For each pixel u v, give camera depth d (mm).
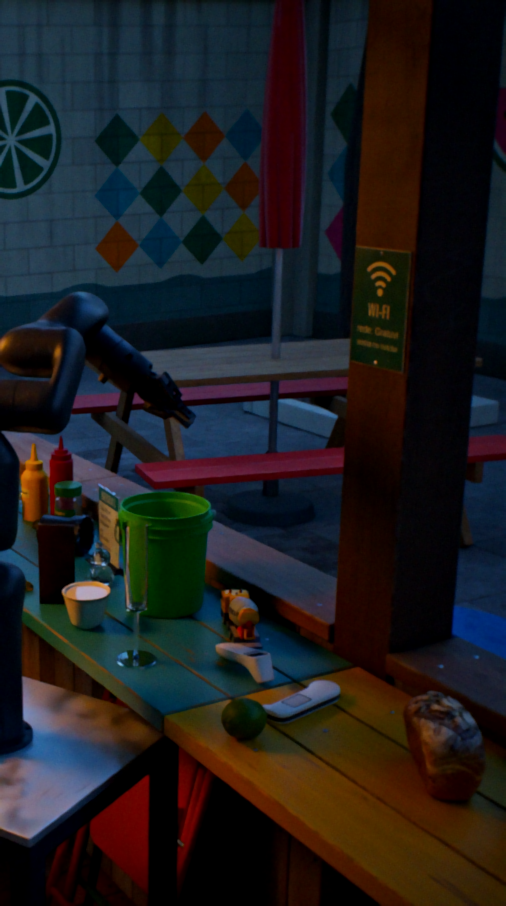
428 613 2049
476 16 1776
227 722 1848
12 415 1979
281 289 5692
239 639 2174
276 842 2439
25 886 1835
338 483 6468
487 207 1877
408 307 1874
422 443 1945
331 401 6527
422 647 2049
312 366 5567
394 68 1827
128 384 2335
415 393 1912
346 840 1605
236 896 2608
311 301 10529
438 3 1743
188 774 2477
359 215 1942
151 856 2198
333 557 5399
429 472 1968
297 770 1779
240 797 2536
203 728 1908
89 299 2239
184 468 5136
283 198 5486
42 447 3365
